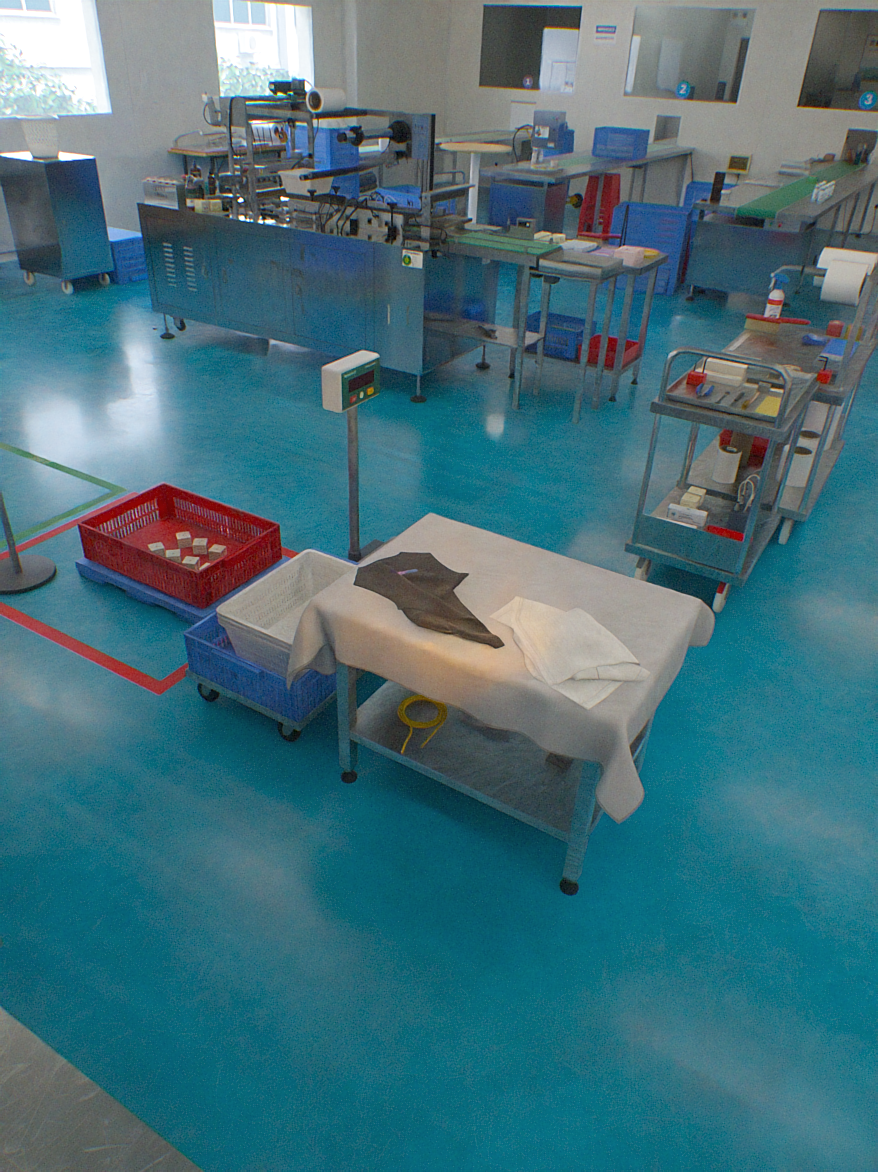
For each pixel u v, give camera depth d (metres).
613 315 6.716
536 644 1.873
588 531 3.668
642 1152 1.600
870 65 13.220
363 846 2.184
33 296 6.537
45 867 2.092
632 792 1.724
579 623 1.901
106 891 2.040
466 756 2.193
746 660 2.924
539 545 3.548
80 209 6.402
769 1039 1.794
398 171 11.968
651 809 2.329
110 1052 1.719
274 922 1.986
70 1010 1.789
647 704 1.852
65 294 6.622
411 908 2.033
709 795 2.381
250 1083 1.678
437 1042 1.762
